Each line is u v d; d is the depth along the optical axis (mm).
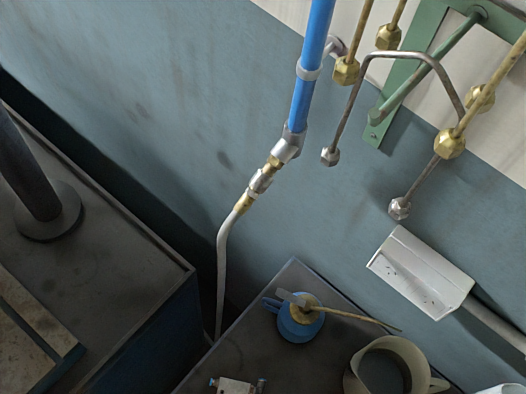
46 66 1385
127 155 1446
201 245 1573
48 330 993
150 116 1130
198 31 769
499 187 576
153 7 808
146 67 973
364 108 637
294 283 1063
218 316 1169
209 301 1948
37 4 1124
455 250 713
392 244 745
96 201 1199
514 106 490
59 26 1126
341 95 649
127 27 913
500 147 536
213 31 742
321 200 871
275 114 783
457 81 515
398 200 551
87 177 1191
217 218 1298
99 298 1105
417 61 525
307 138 769
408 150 636
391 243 745
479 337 831
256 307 1037
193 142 1069
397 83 564
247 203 706
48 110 1696
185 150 1129
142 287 1121
